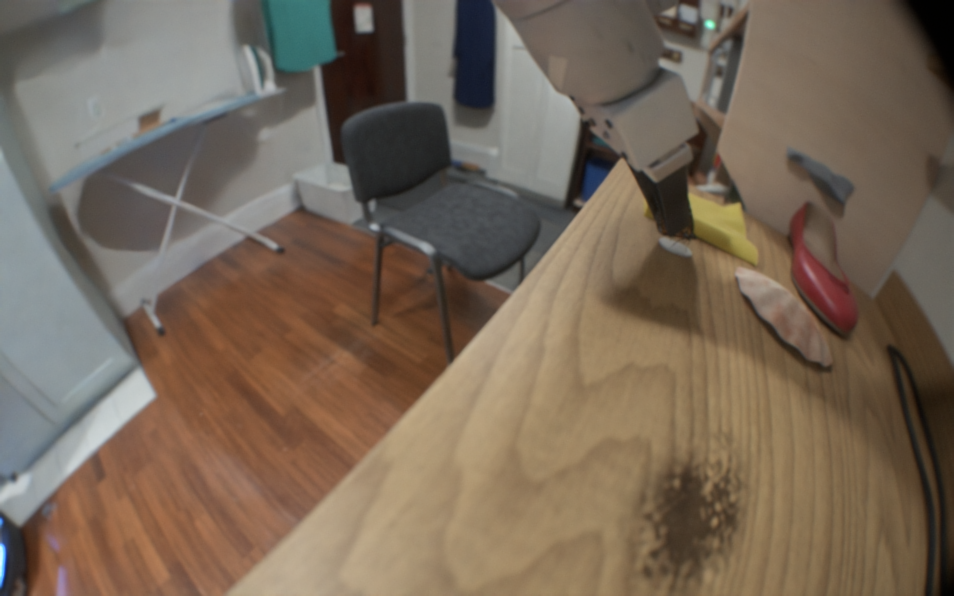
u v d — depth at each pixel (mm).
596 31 101
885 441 81
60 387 950
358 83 2081
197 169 1561
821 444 103
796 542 75
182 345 1389
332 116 2084
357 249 1824
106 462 969
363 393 1194
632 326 178
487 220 1075
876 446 83
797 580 63
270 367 1287
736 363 152
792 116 205
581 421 140
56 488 856
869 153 131
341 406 1159
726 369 150
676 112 125
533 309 191
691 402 139
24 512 746
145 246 1516
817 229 240
